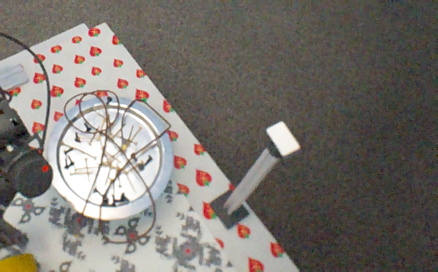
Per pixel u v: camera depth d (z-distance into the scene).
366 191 1.715
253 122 1.918
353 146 1.836
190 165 0.939
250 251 0.829
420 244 1.589
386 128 1.885
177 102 1.992
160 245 0.837
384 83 2.031
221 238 0.844
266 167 0.653
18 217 0.877
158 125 0.886
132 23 2.305
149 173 0.835
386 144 1.838
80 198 0.797
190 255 0.825
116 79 1.086
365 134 1.869
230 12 2.339
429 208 1.668
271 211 1.675
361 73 2.069
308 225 1.639
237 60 2.135
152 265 0.815
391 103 1.963
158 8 2.370
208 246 0.834
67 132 0.894
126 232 0.854
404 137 1.856
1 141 0.684
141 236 0.804
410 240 1.598
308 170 1.774
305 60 2.125
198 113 1.953
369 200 1.693
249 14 2.326
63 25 2.307
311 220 1.650
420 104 1.956
